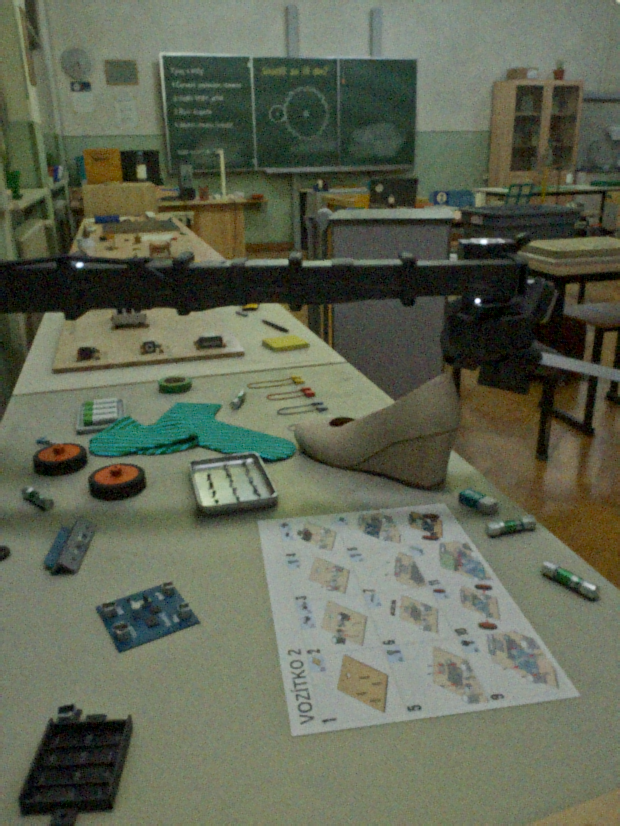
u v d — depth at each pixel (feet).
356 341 8.586
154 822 1.327
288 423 3.303
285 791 1.387
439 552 2.206
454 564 2.140
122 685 1.677
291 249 27.806
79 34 23.381
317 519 2.422
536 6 27.269
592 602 1.948
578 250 7.728
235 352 4.406
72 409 3.551
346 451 2.767
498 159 28.140
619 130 29.562
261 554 2.220
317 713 1.578
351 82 25.919
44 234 14.447
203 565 2.166
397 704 1.599
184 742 1.509
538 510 7.246
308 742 1.503
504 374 2.556
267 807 1.354
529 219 8.904
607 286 19.059
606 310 9.363
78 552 2.214
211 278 2.124
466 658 1.740
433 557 2.179
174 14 23.952
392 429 2.603
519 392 2.612
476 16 26.768
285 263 2.123
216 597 2.007
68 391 3.830
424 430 2.515
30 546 2.293
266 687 1.662
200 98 24.549
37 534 2.366
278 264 2.114
